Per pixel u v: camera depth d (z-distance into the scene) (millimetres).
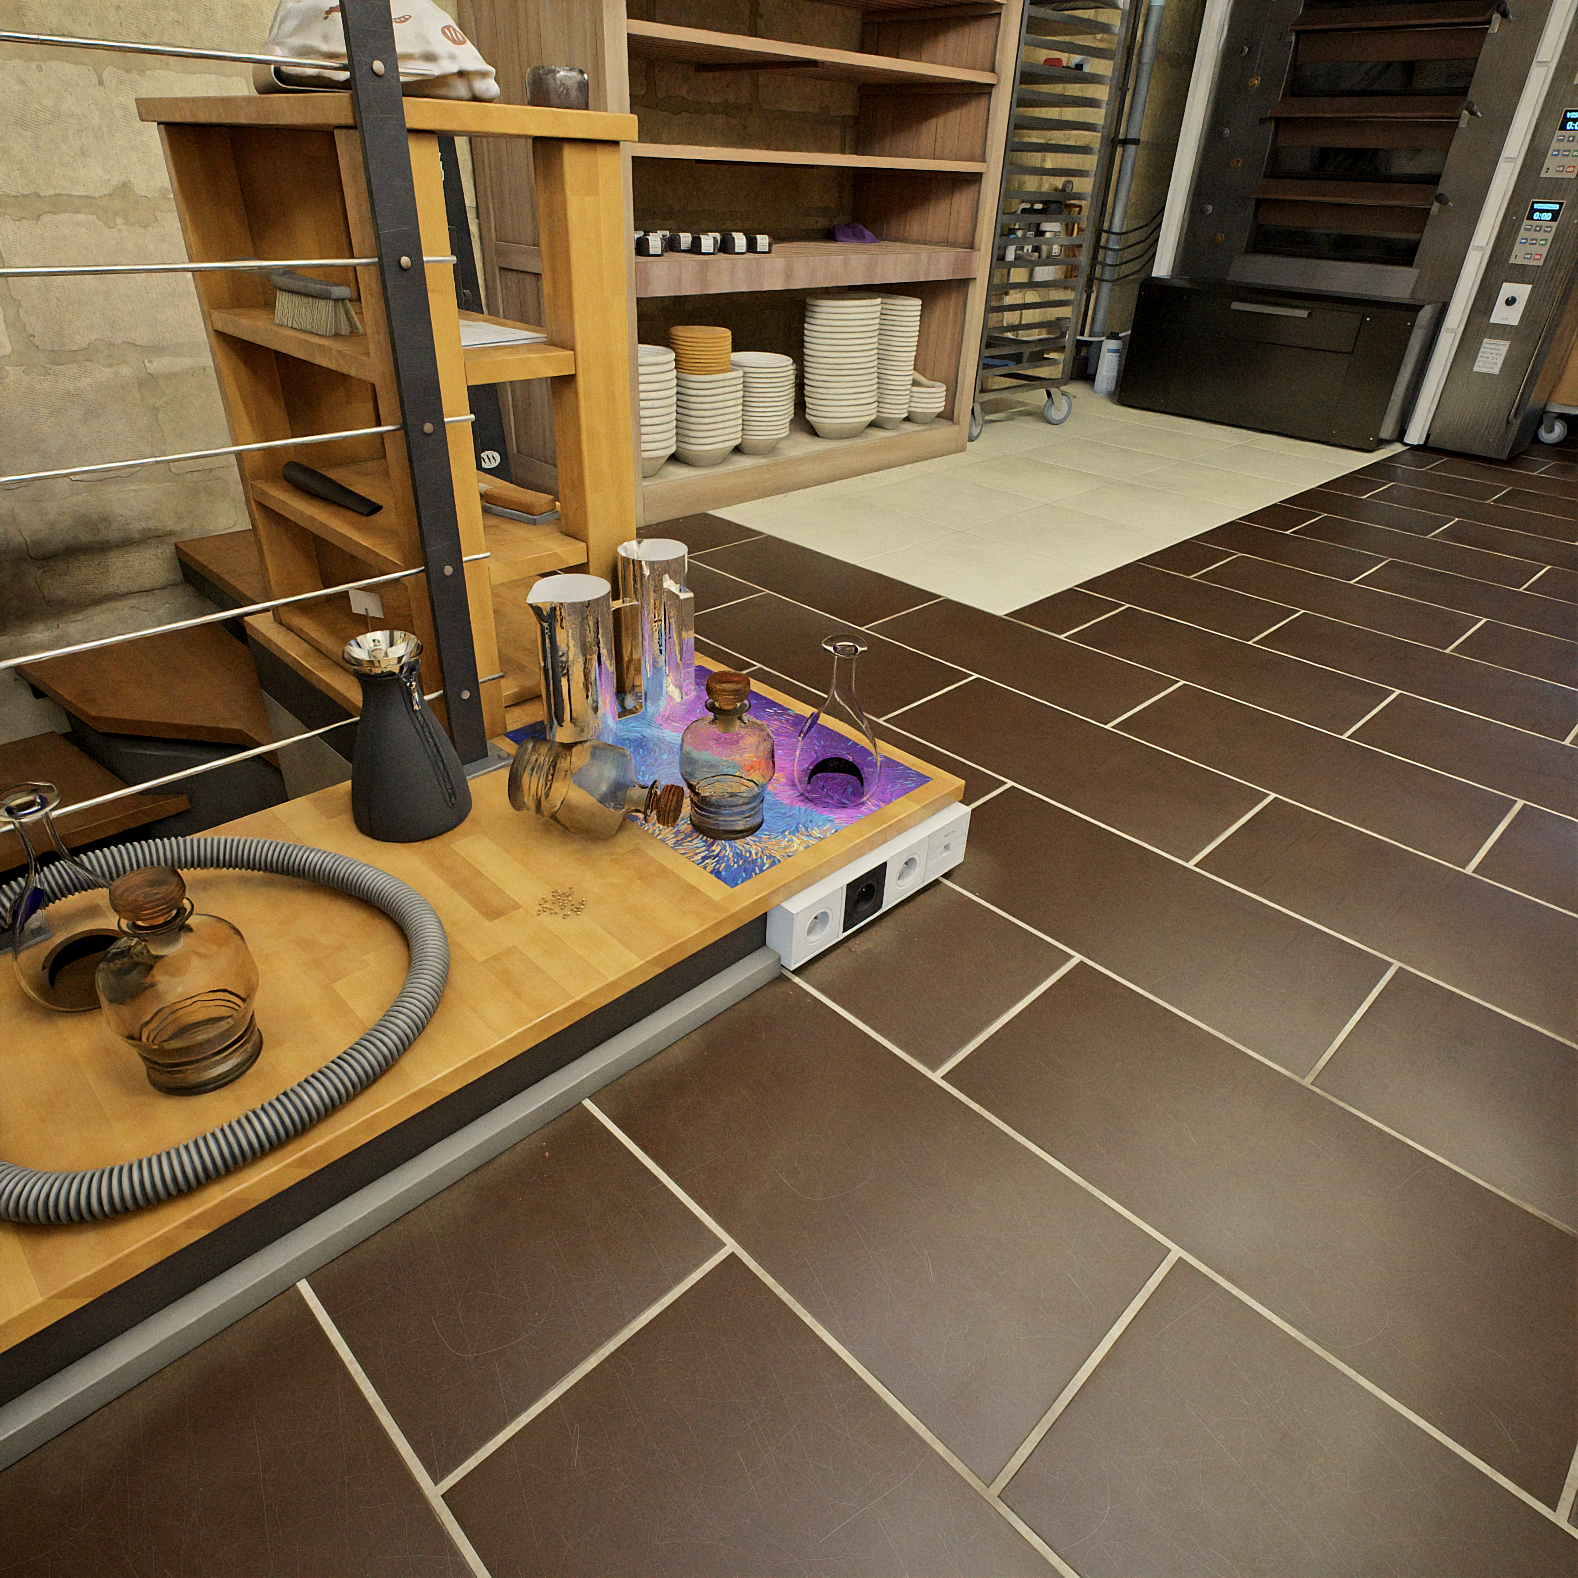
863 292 3456
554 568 1434
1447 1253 974
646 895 1172
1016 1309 909
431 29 1177
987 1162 1043
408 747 1201
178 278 2355
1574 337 3861
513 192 2627
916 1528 760
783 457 3118
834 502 3078
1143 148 4806
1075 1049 1184
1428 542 2960
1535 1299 937
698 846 1258
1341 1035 1222
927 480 3339
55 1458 778
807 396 3288
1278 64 3938
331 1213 927
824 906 1246
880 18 3313
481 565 1347
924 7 3193
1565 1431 838
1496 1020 1252
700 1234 961
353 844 1236
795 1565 737
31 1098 893
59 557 2414
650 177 3086
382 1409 818
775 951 1259
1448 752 1849
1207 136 4195
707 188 3238
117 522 2461
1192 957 1332
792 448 3220
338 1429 803
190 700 2262
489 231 2743
